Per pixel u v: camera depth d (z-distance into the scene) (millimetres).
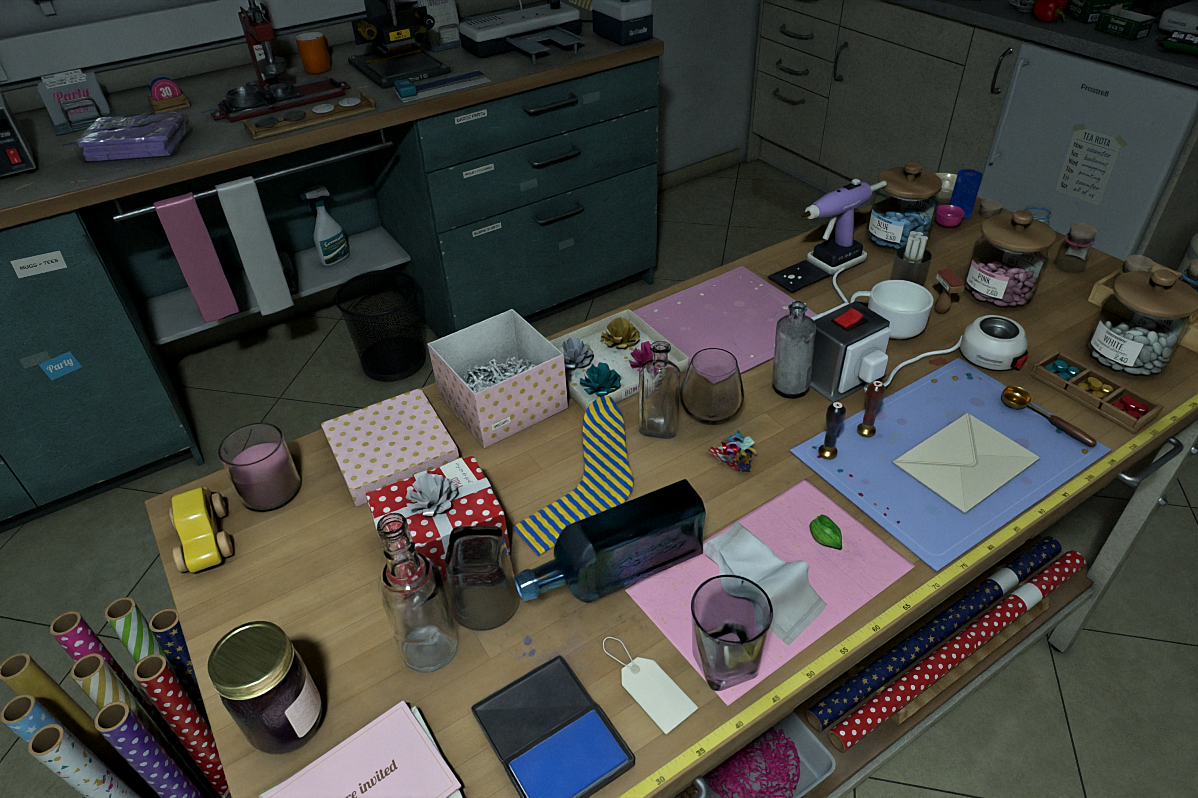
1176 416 1146
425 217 2454
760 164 3839
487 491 975
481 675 878
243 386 2702
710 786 1401
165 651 1183
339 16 2537
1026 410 1162
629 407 1202
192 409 2621
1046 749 1692
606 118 2537
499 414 1127
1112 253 2525
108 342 2061
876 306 1278
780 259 1501
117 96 2276
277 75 2307
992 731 1725
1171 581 1995
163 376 2334
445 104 2196
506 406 1127
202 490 1020
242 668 742
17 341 1942
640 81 2533
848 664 895
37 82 2205
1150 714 1741
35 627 2008
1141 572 2018
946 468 1077
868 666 1517
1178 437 1426
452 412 1207
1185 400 1171
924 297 1302
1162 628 1897
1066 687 1795
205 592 974
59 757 1040
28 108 2208
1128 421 1122
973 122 2797
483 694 861
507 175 2449
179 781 1190
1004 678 1816
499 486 1089
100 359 2073
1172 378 1209
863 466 1089
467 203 2425
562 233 2687
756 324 1343
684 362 1247
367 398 2633
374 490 983
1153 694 1775
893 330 1278
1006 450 1098
